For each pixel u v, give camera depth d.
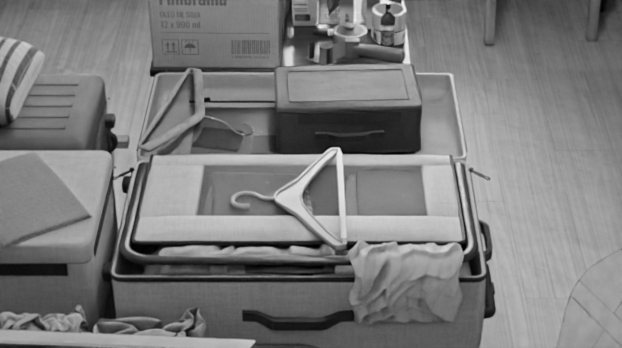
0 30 5.376
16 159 3.106
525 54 5.213
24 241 2.864
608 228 4.259
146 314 2.880
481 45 5.273
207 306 2.868
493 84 5.019
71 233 2.889
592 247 4.176
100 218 2.998
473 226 2.936
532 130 4.748
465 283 2.836
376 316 2.851
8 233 2.870
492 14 5.217
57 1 5.592
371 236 2.868
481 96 4.945
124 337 2.375
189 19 3.662
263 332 2.906
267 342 2.920
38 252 2.867
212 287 2.842
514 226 4.268
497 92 4.969
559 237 4.219
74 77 3.563
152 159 3.164
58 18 5.464
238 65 3.733
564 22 5.437
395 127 3.277
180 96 3.608
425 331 2.901
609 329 2.715
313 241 2.860
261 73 3.594
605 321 2.729
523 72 5.095
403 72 3.395
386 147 3.303
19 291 2.921
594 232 4.241
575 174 4.515
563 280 4.038
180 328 2.840
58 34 5.348
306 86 3.333
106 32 5.363
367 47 3.747
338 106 3.249
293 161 3.147
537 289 4.002
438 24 5.421
